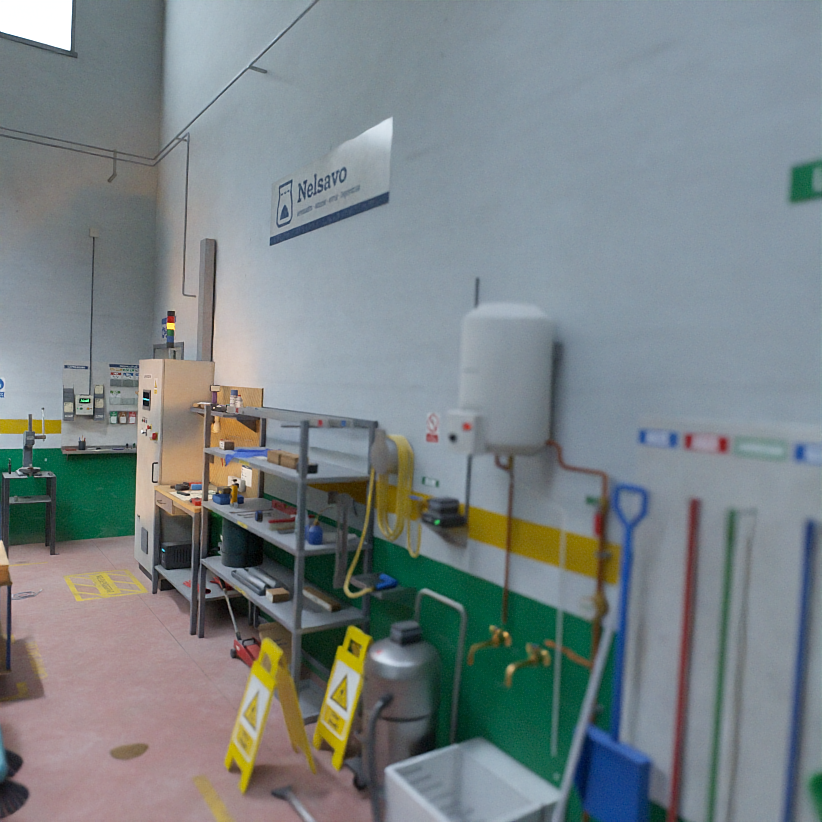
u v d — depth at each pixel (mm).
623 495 2346
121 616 5088
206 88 6191
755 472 1953
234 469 5401
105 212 7308
